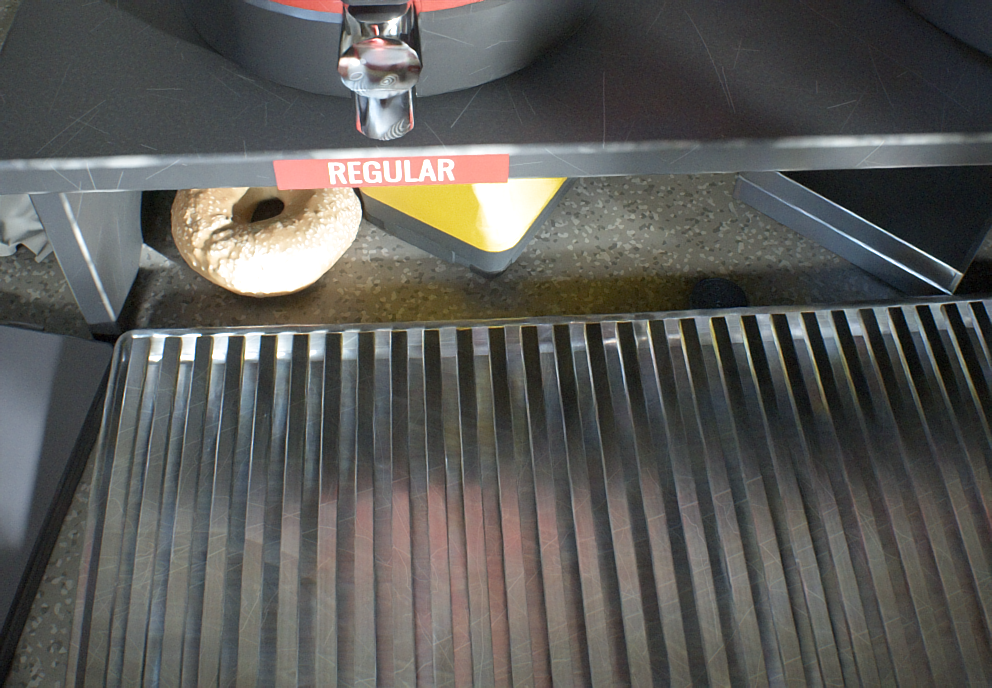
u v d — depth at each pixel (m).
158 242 0.484
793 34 0.365
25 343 0.429
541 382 0.416
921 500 0.384
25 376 0.419
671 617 0.353
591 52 0.354
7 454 0.394
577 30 0.362
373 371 0.417
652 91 0.342
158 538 0.383
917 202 0.475
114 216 0.437
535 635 0.365
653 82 0.345
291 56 0.322
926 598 0.357
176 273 0.473
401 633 0.347
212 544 0.365
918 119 0.338
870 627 0.368
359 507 0.378
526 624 0.350
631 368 0.422
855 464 0.394
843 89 0.347
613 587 0.378
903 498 0.404
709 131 0.331
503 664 0.358
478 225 0.450
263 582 0.374
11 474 0.388
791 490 0.387
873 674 0.339
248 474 0.404
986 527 0.395
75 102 0.331
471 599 0.356
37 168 0.314
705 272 0.483
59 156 0.315
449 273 0.478
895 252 0.466
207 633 0.343
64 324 0.451
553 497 0.383
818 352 0.429
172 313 0.458
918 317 0.443
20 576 0.361
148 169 0.318
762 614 0.372
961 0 0.351
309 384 0.432
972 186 0.483
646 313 0.442
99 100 0.332
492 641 0.363
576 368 0.442
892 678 0.354
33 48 0.348
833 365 0.446
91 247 0.405
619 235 0.496
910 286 0.472
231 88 0.337
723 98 0.341
